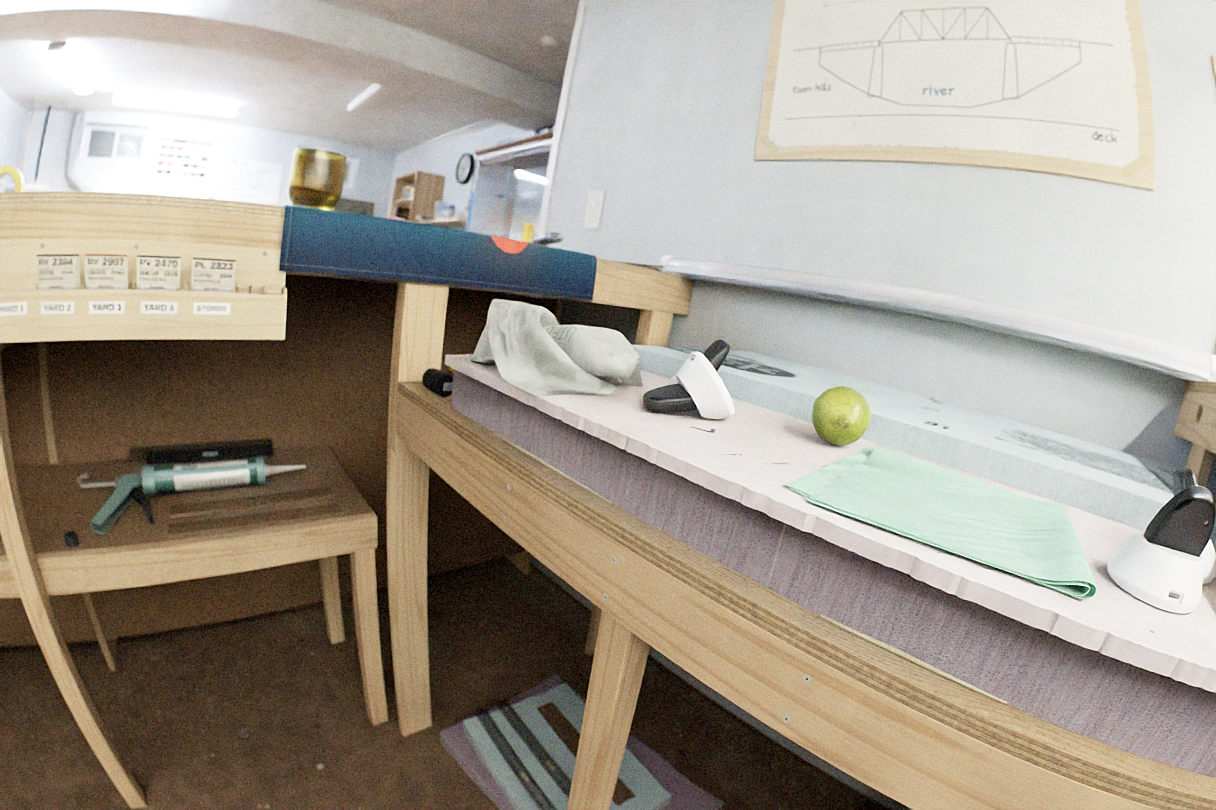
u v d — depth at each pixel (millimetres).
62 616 622
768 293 1039
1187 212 469
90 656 709
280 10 1689
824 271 947
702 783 907
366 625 849
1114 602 186
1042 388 674
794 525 284
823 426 433
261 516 699
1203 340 472
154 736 627
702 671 337
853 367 915
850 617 283
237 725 762
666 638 361
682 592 349
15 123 1983
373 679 880
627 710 458
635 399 514
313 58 2087
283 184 4498
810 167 950
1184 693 134
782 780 923
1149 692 150
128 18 1225
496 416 562
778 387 567
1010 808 180
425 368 751
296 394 991
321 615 1197
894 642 262
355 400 1098
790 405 557
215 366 848
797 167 970
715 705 1151
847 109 874
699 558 357
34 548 401
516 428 530
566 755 878
